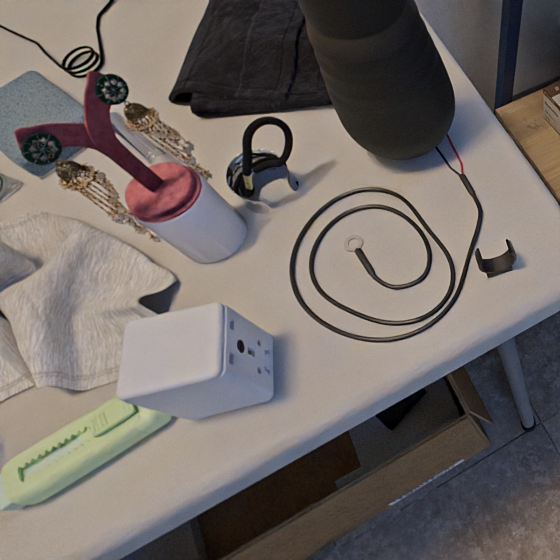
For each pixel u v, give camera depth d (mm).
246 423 333
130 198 334
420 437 841
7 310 335
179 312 299
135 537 312
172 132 326
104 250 375
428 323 362
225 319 301
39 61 484
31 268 372
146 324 295
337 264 387
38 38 499
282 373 349
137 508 310
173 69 481
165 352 288
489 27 964
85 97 280
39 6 520
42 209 408
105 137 296
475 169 429
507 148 440
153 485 316
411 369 352
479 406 851
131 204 332
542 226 404
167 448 326
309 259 385
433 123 390
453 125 451
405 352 356
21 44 495
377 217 407
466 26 935
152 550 912
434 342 359
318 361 353
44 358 328
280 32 458
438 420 1019
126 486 316
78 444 313
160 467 321
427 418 1020
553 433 1042
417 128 382
